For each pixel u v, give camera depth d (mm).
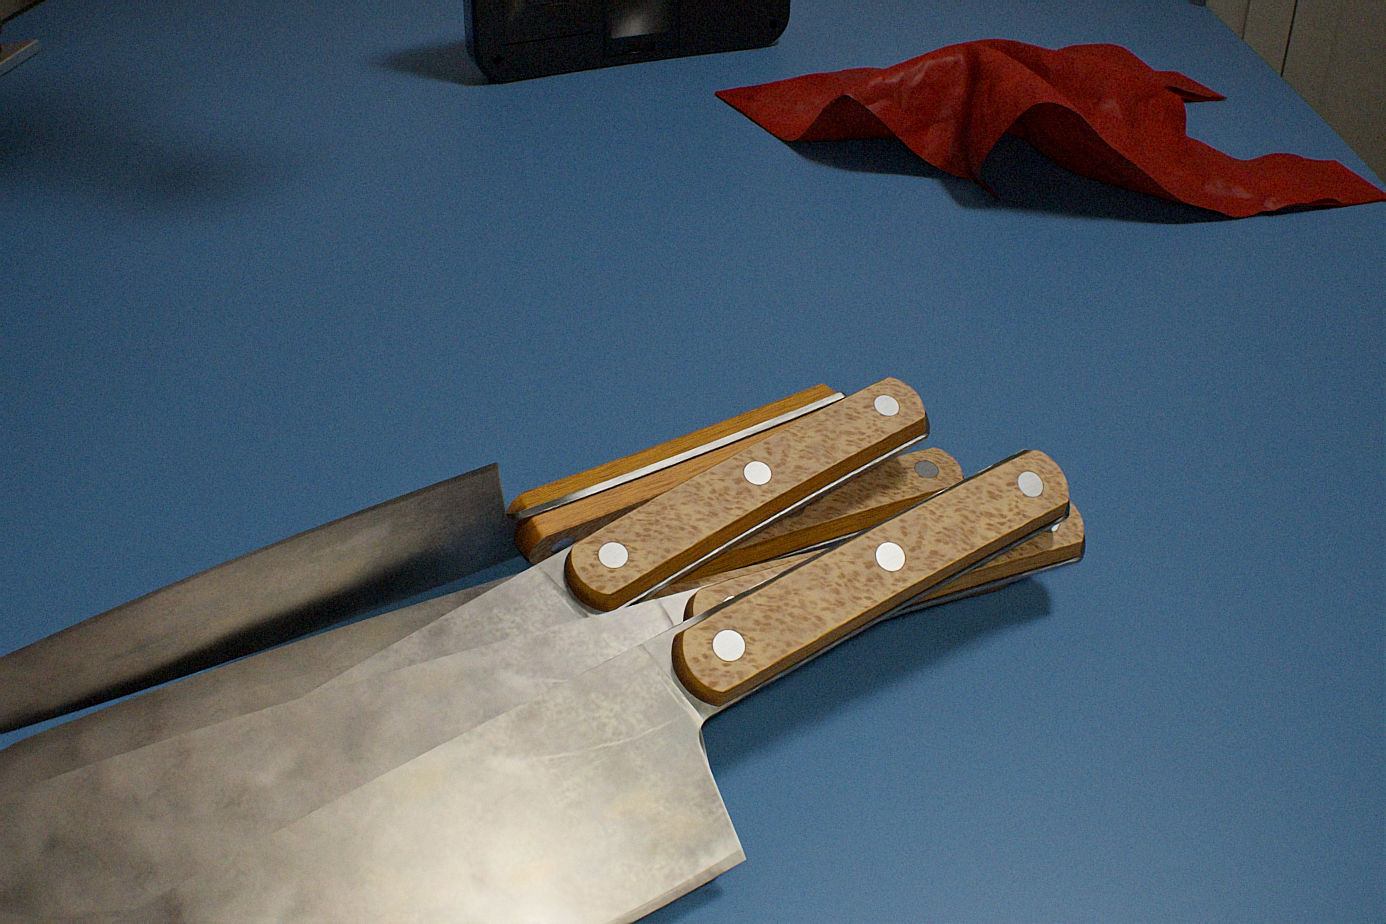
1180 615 336
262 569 280
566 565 304
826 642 280
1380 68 1206
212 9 906
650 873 249
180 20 884
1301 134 712
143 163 614
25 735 282
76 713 291
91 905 231
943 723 304
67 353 445
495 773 253
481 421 409
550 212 546
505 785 253
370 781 247
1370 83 1222
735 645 270
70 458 386
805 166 598
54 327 463
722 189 571
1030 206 570
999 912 255
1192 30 914
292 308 473
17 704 263
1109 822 275
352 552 298
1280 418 424
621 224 536
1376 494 386
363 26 823
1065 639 329
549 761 257
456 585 343
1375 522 372
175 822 247
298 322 463
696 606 293
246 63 761
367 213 547
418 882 238
